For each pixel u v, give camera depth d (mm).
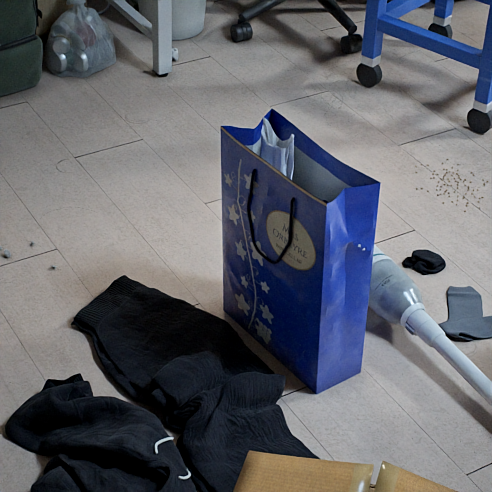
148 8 3260
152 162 2791
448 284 2440
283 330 2158
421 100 3065
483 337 2300
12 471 1996
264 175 2033
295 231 2005
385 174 2773
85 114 2965
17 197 2660
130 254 2497
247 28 3285
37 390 2157
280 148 2048
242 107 3012
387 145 2879
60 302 2363
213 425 2031
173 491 1881
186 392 2069
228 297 2309
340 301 2064
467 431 2099
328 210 1919
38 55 2982
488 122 2897
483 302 2395
